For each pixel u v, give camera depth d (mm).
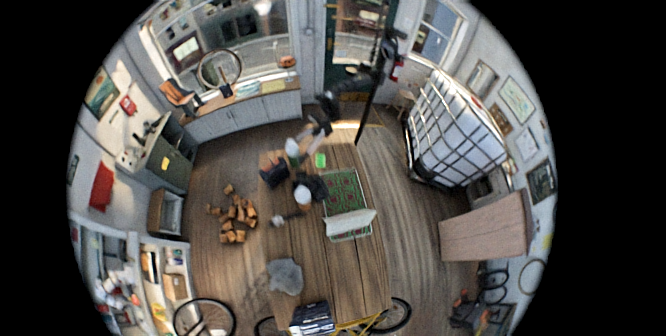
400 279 1115
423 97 1190
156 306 433
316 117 539
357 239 626
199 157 1712
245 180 1545
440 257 1126
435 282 1034
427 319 844
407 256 1200
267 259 598
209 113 1342
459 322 532
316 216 671
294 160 678
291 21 825
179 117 1467
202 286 1075
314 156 791
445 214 1336
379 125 1842
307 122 1854
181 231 1305
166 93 832
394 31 251
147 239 630
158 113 1035
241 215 1308
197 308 926
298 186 651
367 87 1785
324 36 992
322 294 536
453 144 797
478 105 541
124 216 549
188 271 1075
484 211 585
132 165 655
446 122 812
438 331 699
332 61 1355
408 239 1267
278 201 699
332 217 640
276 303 517
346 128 1808
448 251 1007
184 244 1149
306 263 592
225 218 1319
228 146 1748
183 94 1115
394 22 644
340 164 770
